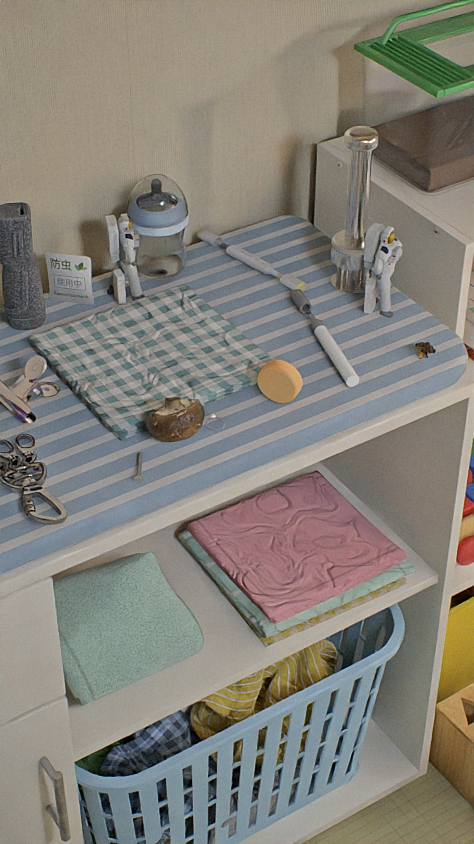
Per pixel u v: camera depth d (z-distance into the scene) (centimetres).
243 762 173.9
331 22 166.0
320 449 142.5
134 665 155.4
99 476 134.8
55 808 149.3
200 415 136.8
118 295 157.5
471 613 199.2
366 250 152.4
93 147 156.8
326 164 172.2
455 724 195.2
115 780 160.3
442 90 151.6
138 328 153.0
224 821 181.5
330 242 169.2
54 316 156.5
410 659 188.4
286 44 164.0
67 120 152.9
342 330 154.4
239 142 168.1
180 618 159.0
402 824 197.1
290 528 176.9
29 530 128.8
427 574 174.1
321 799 193.9
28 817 148.9
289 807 190.2
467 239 154.4
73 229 161.4
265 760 177.0
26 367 143.5
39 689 138.4
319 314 156.9
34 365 149.2
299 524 177.4
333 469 188.7
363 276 159.6
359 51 161.0
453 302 159.2
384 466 176.5
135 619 156.4
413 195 162.2
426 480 169.0
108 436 139.6
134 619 156.3
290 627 165.7
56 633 135.2
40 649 135.2
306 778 187.3
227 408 143.2
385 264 152.7
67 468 135.7
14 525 129.3
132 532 133.3
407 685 191.8
